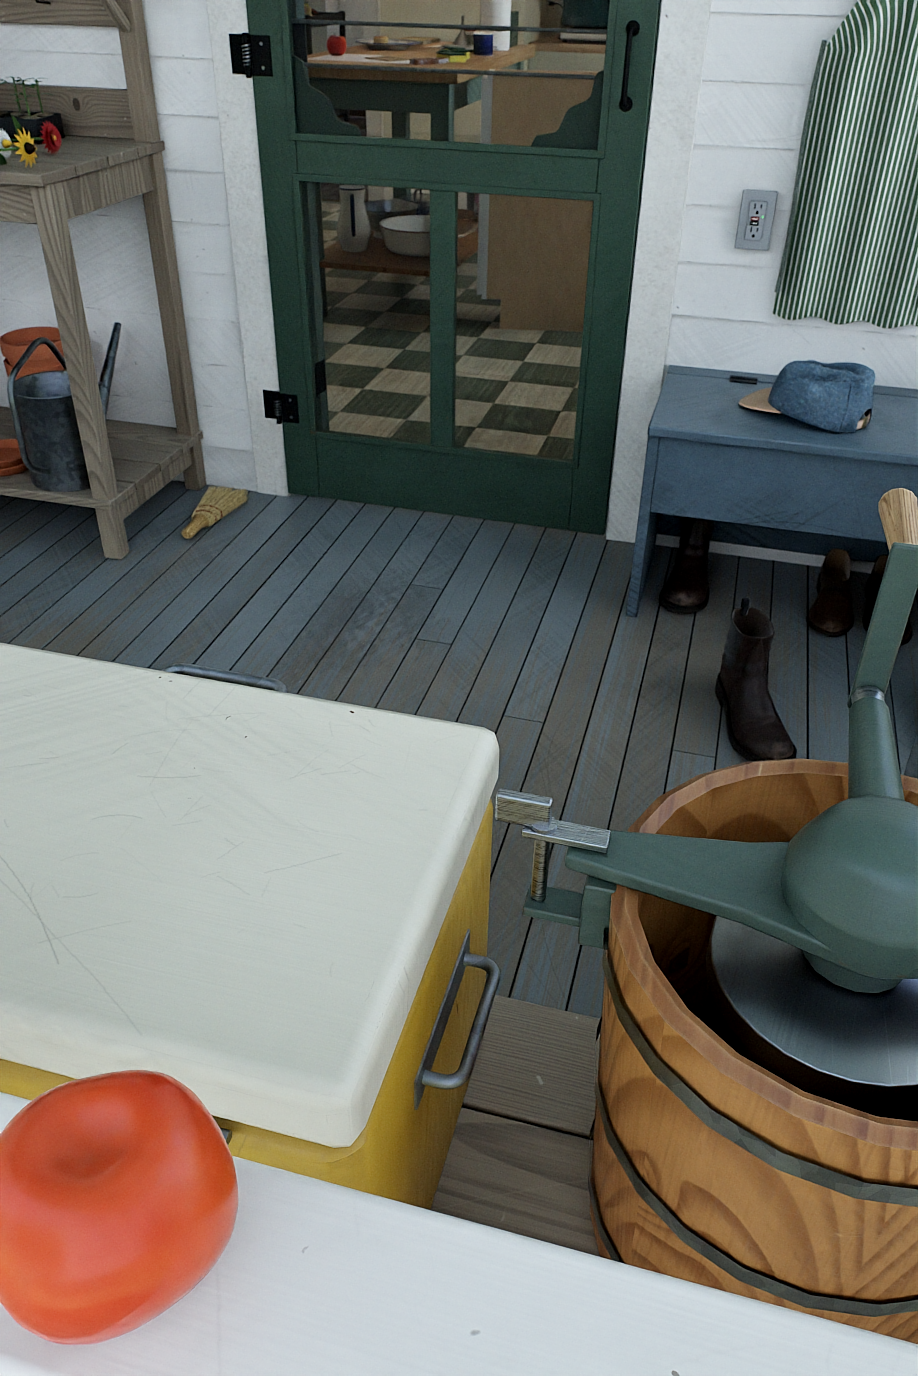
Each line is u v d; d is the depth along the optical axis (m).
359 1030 0.542
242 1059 0.528
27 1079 0.582
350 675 2.169
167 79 2.360
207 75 2.334
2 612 2.351
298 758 0.722
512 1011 0.953
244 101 2.331
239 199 2.454
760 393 2.226
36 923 0.597
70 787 0.694
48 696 0.777
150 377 2.792
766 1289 0.600
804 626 2.358
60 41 2.372
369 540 2.668
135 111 2.366
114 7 2.205
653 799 1.866
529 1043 0.925
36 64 2.419
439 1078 0.662
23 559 2.556
